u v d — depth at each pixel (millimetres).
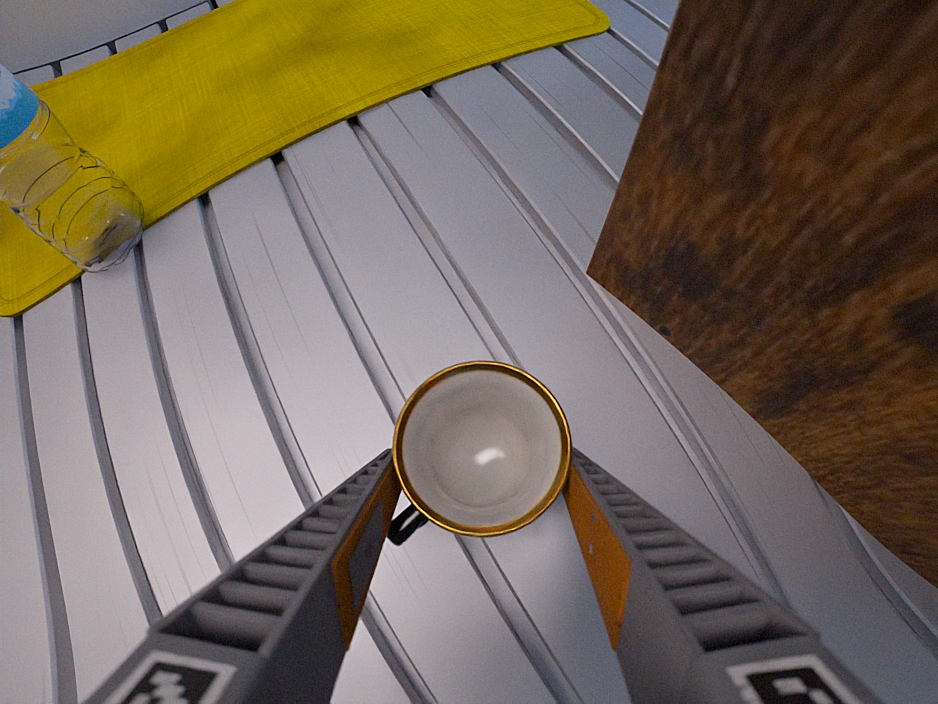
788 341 165
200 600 68
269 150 286
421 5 343
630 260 213
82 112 323
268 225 268
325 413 229
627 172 172
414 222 279
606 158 279
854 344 137
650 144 153
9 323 254
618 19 339
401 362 237
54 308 256
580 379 231
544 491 153
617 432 222
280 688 58
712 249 167
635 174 170
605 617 100
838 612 184
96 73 343
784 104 101
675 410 228
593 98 299
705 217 158
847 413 160
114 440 225
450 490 188
